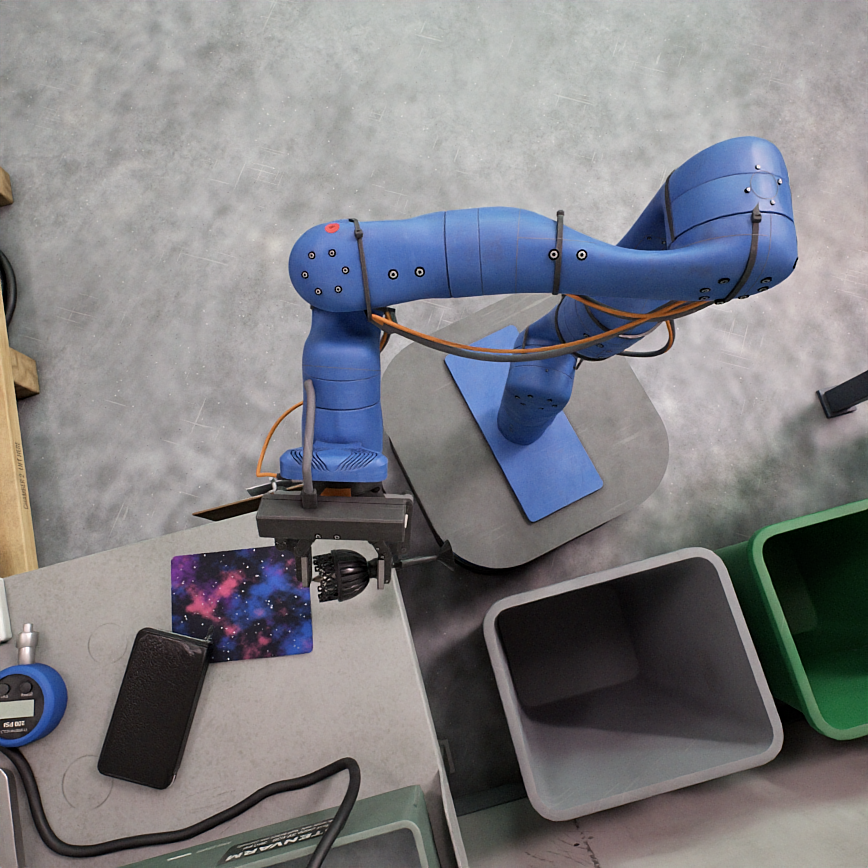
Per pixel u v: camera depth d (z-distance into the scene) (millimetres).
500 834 1116
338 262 502
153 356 1575
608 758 1001
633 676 1390
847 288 1566
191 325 1589
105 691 783
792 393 1515
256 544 815
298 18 1769
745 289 507
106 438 1534
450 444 1205
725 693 1005
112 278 1621
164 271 1621
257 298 1600
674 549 1448
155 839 736
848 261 1581
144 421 1541
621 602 1413
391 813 657
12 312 1595
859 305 1556
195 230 1643
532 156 1663
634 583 1292
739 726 967
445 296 539
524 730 1120
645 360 1541
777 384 1521
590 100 1693
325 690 777
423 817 684
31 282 1624
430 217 519
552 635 1412
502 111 1692
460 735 1378
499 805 1255
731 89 1689
